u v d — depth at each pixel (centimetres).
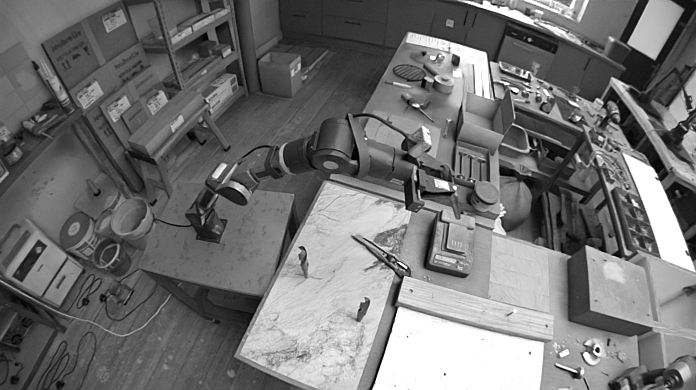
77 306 126.1
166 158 194.1
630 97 169.9
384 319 65.7
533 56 246.8
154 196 177.4
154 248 82.0
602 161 113.2
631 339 57.5
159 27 153.9
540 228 182.7
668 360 65.5
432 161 49.8
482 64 164.1
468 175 99.5
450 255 71.4
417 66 151.4
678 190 191.1
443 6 256.2
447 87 130.8
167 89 188.4
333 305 67.2
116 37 135.1
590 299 57.7
